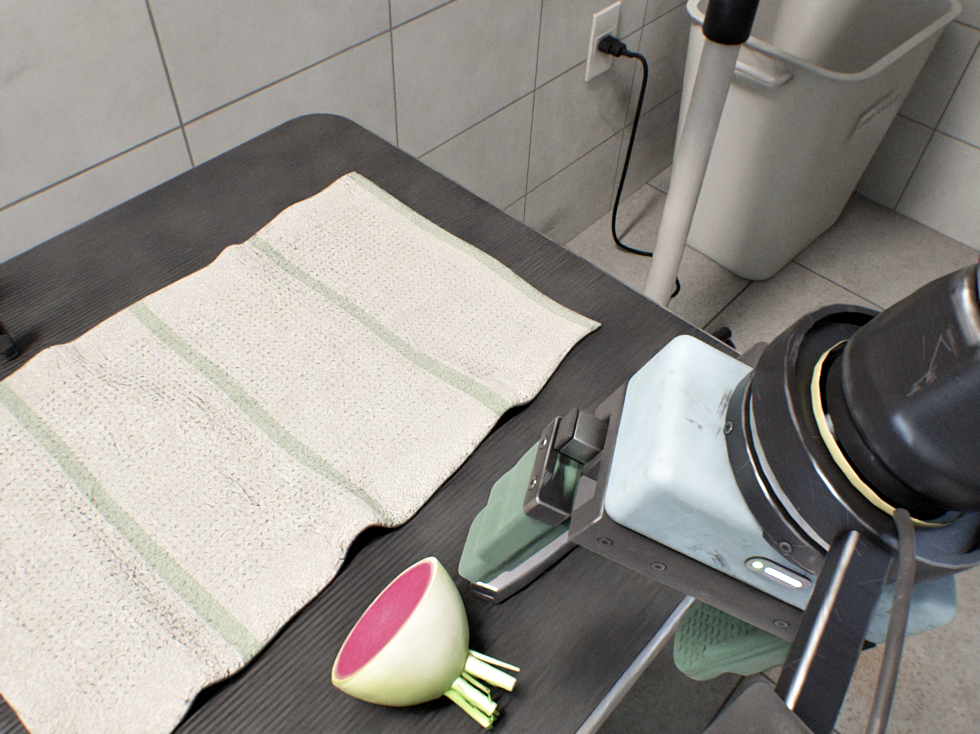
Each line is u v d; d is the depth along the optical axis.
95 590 0.482
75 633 0.474
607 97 1.487
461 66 1.135
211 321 0.639
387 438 0.572
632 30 1.428
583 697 0.465
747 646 0.285
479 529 0.303
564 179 1.530
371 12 0.961
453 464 0.558
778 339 0.202
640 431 0.217
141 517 0.525
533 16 1.197
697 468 0.201
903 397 0.169
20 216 0.771
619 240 1.693
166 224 0.718
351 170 0.778
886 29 1.528
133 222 0.718
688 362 0.218
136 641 0.465
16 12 0.675
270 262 0.682
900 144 1.700
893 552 0.177
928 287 0.175
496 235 0.724
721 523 0.205
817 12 1.603
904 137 1.687
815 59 1.649
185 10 0.785
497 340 0.637
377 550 0.520
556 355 0.627
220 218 0.725
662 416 0.209
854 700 1.095
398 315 0.650
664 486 0.199
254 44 0.864
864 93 1.315
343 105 1.006
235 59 0.856
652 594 0.507
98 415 0.570
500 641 0.484
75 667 0.461
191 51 0.813
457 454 0.564
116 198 0.837
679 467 0.199
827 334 0.208
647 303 0.675
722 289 1.608
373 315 0.649
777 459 0.187
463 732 0.450
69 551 0.499
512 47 1.198
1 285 0.661
